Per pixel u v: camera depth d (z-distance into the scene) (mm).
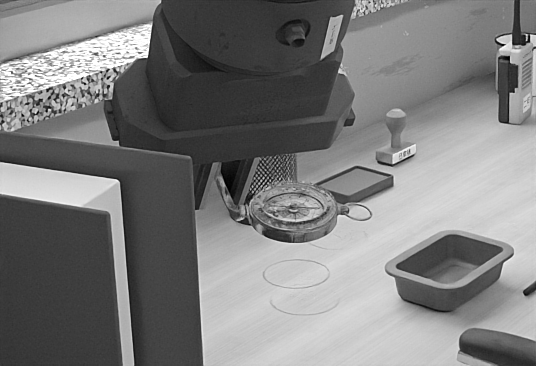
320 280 1248
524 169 1532
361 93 1696
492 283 1221
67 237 376
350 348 1112
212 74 550
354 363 1086
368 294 1215
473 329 1018
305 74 569
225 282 1250
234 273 1269
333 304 1196
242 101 572
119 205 423
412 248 1231
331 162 1574
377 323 1156
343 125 624
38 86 1223
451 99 1816
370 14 1672
